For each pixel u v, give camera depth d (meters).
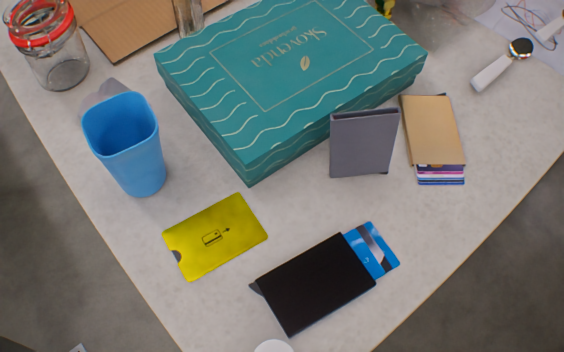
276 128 0.460
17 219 1.329
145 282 0.441
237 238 0.461
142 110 0.443
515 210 1.337
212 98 0.479
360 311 0.427
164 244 0.460
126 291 1.227
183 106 0.536
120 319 1.189
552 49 0.598
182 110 0.541
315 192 0.488
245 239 0.461
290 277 0.436
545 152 0.512
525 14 0.633
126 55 0.576
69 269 1.255
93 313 1.196
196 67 0.500
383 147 0.450
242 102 0.476
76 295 1.219
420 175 0.493
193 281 0.442
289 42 0.518
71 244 1.292
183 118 0.535
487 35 0.606
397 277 0.443
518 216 1.327
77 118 0.537
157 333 1.173
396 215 0.475
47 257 1.271
